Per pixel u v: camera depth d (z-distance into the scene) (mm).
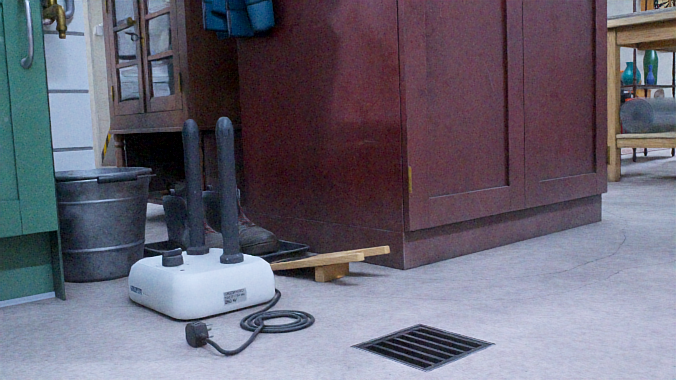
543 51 1867
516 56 1771
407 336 1086
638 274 1427
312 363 975
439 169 1603
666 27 3118
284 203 1895
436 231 1626
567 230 2010
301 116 1797
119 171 1766
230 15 1850
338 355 1004
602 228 2019
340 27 1644
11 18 1292
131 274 1343
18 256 1385
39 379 951
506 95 1760
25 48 1312
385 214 1589
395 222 1566
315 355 1008
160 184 2888
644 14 3153
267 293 1302
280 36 1833
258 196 1992
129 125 2599
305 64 1762
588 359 944
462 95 1645
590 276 1428
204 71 2206
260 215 1994
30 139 1328
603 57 2072
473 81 1670
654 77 4981
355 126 1638
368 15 1566
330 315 1217
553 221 1968
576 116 2000
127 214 1575
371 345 1050
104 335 1148
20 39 1305
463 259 1656
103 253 1554
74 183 1501
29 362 1024
